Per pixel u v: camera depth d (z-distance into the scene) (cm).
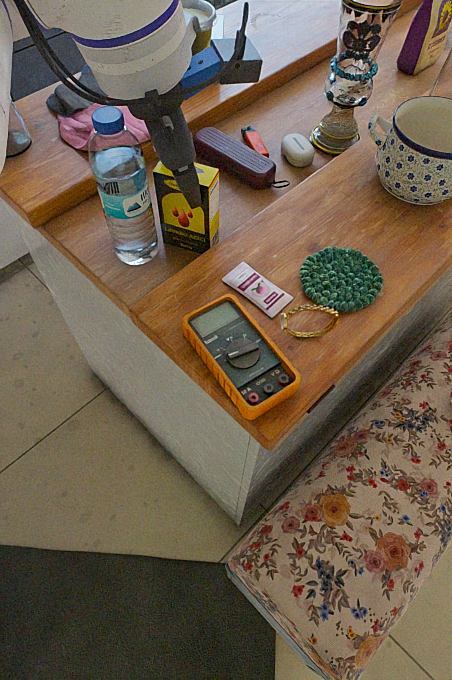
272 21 92.4
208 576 114.5
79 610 110.2
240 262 59.3
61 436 132.9
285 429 48.9
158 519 121.6
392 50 94.2
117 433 133.7
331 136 74.4
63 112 73.9
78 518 121.4
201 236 61.2
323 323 54.6
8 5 31.5
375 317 55.2
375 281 57.2
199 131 74.1
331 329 54.2
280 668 105.4
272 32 90.1
